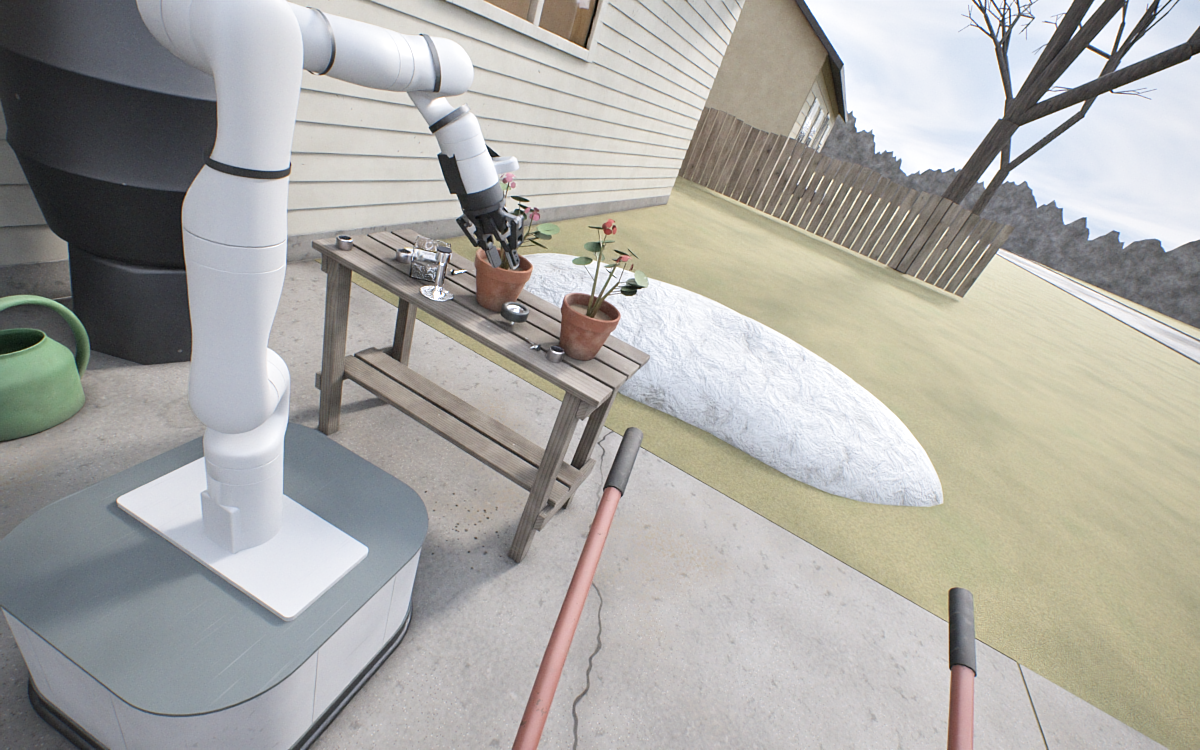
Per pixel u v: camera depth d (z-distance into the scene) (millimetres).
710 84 5739
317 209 2137
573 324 1039
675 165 6054
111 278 1300
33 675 719
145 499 785
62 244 1463
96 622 644
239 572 742
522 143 3177
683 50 4627
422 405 1336
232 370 595
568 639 607
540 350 1079
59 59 1010
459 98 2529
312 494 902
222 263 527
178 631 665
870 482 2090
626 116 4268
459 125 756
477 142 784
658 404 2135
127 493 784
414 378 1421
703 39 4929
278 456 730
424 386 1406
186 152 1181
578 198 4226
